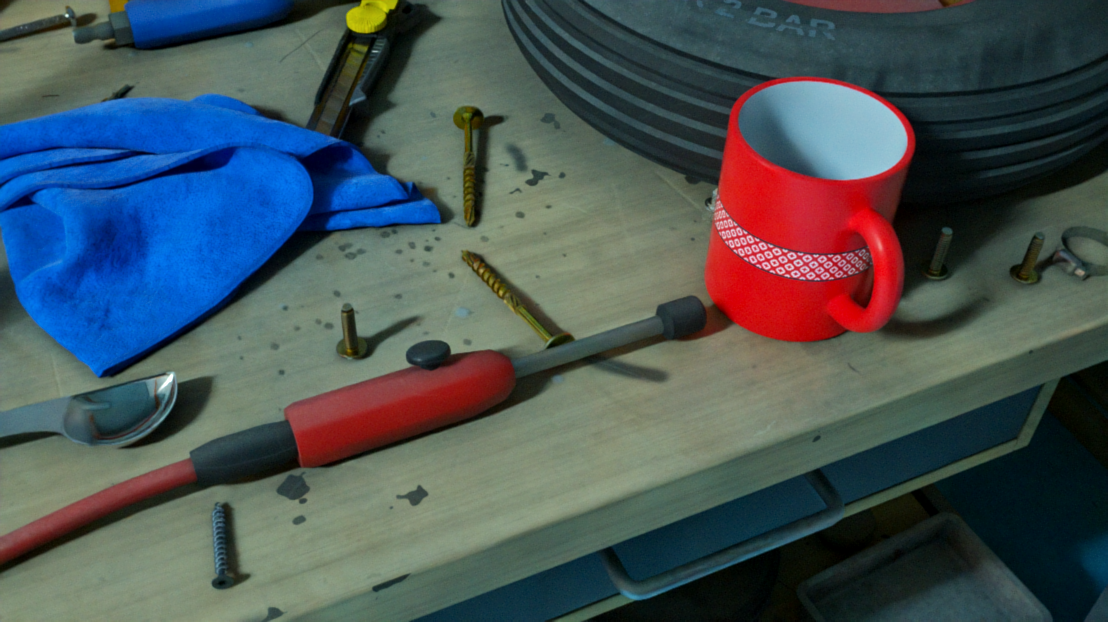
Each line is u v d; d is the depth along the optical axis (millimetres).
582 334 555
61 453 493
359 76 677
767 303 543
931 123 569
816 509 654
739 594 1138
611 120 622
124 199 571
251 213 577
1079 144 617
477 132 665
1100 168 665
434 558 464
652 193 632
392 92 689
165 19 696
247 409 514
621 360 544
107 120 591
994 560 1219
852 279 533
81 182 575
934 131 572
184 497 480
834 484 644
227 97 645
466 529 474
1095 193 649
